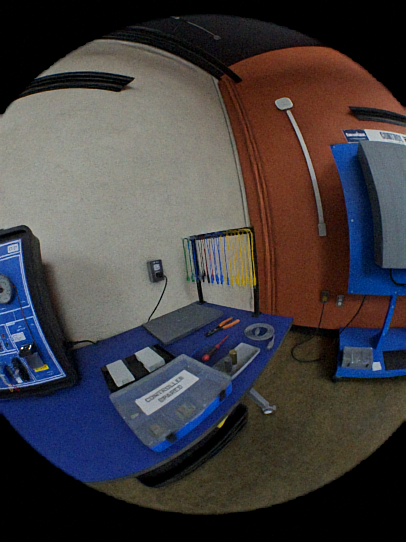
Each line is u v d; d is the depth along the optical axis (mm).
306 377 868
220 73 1166
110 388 299
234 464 307
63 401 186
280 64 606
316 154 1024
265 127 1258
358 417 261
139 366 416
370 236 632
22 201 302
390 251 439
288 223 1425
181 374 321
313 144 1001
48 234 432
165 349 488
